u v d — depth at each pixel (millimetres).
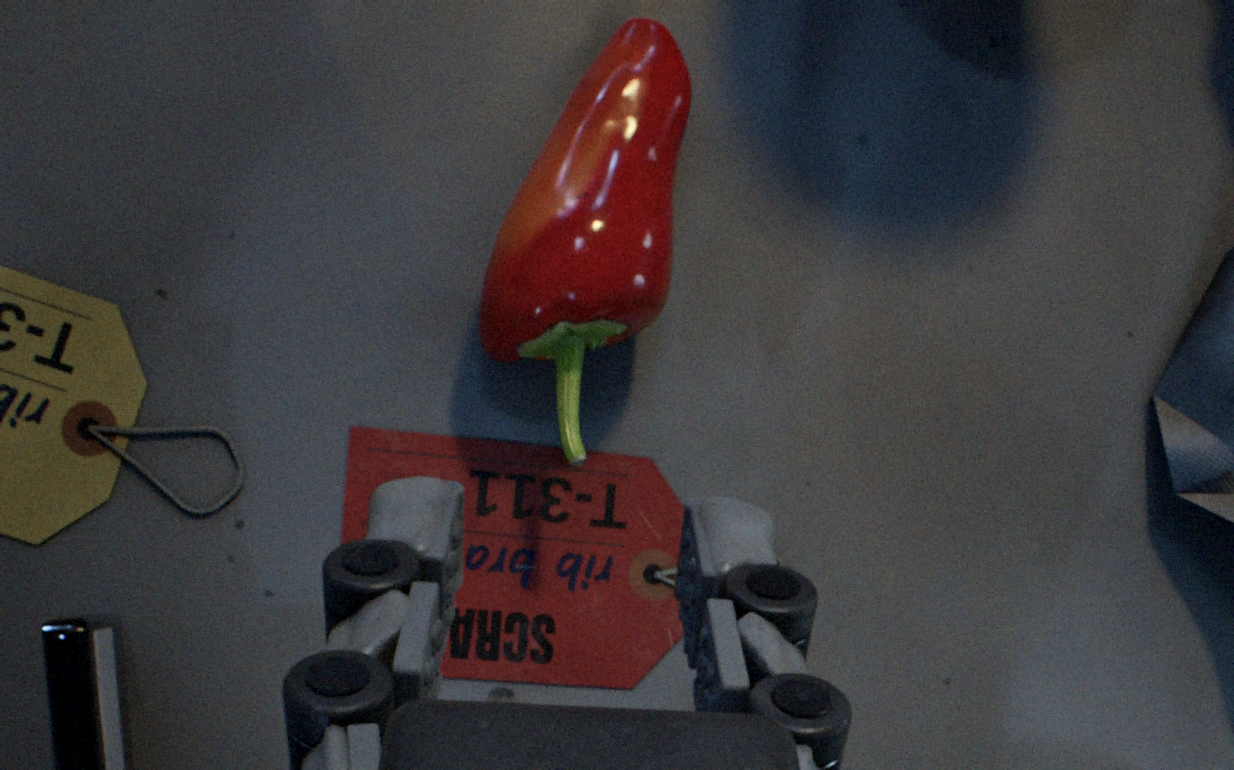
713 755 100
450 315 279
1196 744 365
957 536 330
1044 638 343
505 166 278
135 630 263
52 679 218
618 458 296
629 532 299
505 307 256
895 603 326
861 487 319
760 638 174
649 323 276
